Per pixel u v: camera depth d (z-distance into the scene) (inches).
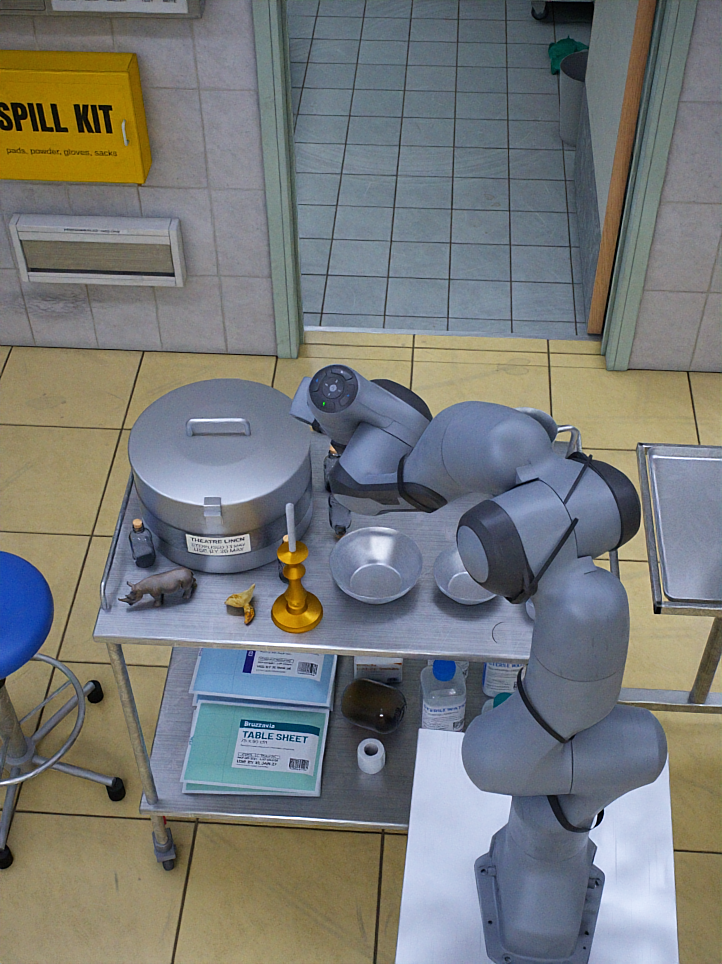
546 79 201.61
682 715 120.47
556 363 155.12
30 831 113.12
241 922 107.08
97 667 125.15
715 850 110.99
